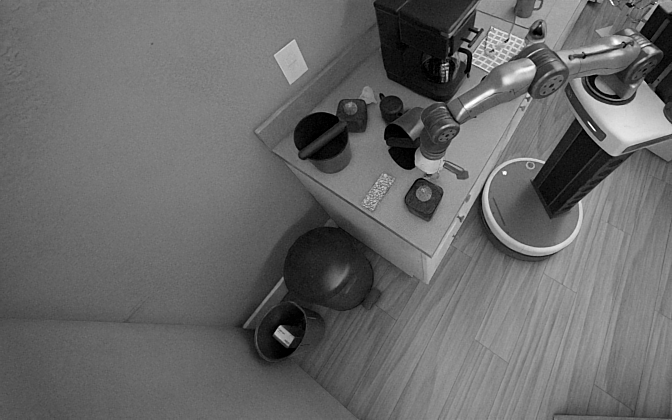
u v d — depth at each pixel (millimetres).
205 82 755
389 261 1695
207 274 1060
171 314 999
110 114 619
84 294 733
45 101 531
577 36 2719
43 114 536
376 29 1233
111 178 672
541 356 1475
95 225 686
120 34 576
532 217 1596
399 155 1017
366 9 1156
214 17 706
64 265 669
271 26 843
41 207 590
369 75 1214
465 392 1399
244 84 851
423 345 1492
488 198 1648
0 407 471
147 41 617
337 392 1393
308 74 1047
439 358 1465
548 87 621
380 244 1373
